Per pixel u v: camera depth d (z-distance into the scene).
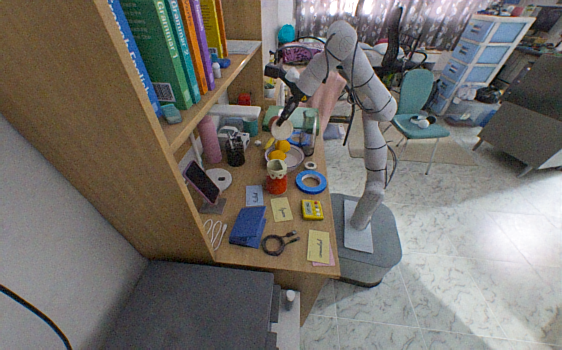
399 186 1.855
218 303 0.481
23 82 0.254
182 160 0.814
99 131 0.296
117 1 0.294
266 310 0.472
